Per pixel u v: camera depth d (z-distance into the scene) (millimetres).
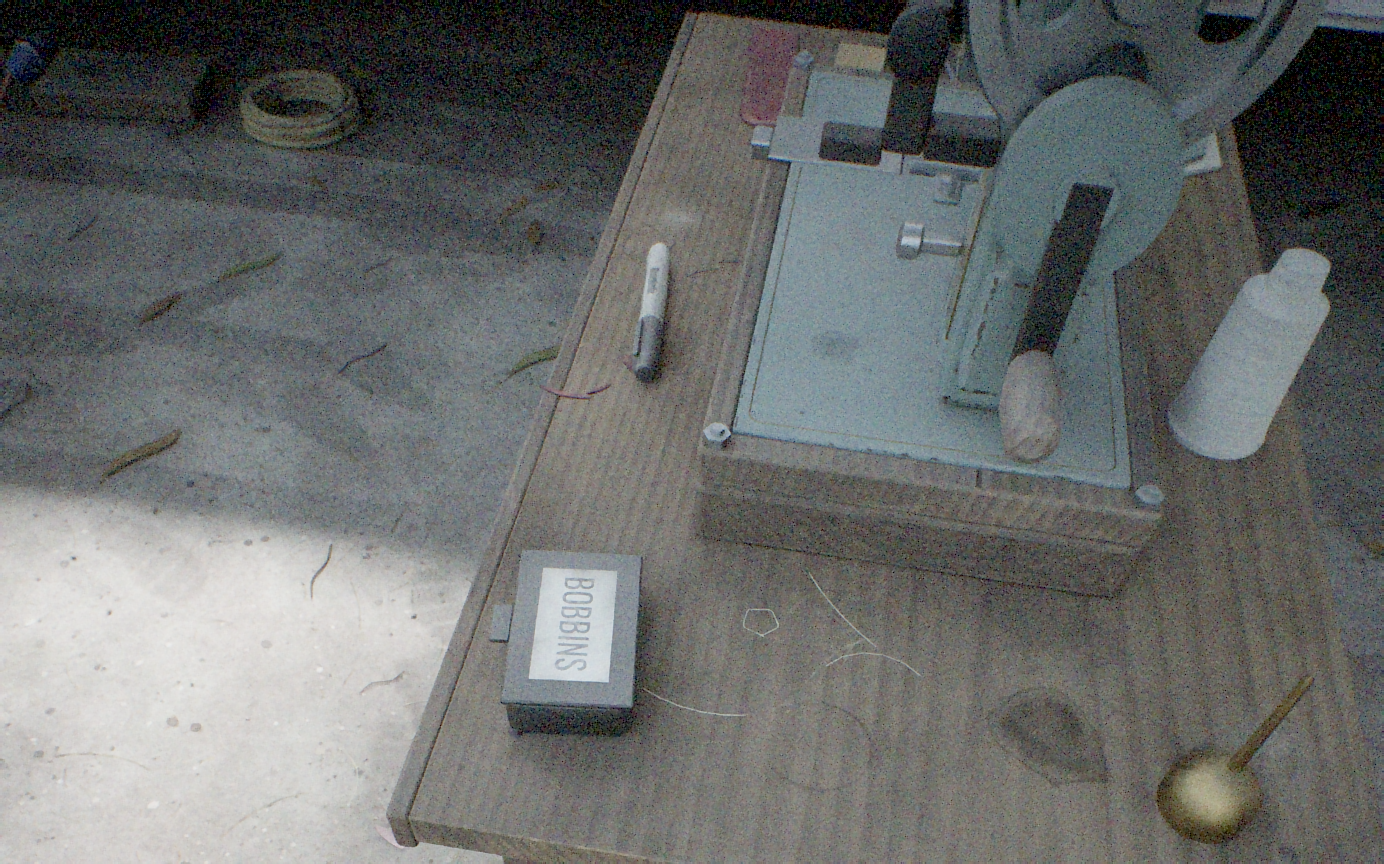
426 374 1831
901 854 486
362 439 1737
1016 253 439
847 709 529
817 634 554
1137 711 535
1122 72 415
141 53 2292
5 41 2397
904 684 539
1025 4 455
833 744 517
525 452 621
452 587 1572
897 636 556
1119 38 390
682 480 613
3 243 1987
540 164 2204
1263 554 598
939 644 554
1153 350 695
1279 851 494
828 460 535
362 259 2002
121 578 1559
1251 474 634
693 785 502
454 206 2109
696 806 496
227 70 2363
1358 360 1952
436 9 2557
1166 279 739
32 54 2274
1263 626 569
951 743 520
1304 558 598
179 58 2287
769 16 2603
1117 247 430
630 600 524
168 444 1705
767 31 909
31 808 1349
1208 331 708
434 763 503
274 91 2255
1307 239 2163
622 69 2434
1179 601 577
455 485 1688
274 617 1530
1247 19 2696
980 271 492
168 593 1546
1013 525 543
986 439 545
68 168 2129
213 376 1807
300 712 1443
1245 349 590
